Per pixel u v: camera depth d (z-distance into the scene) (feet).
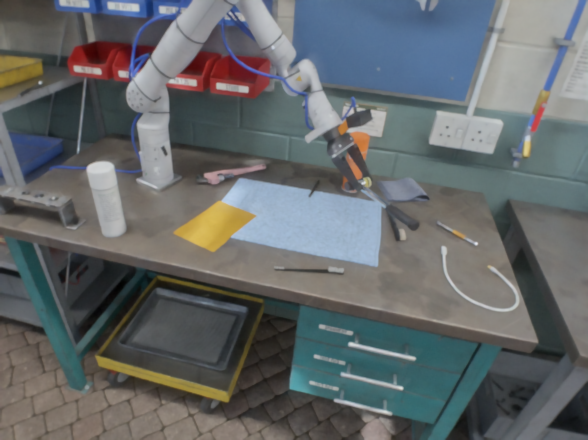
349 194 4.392
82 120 5.450
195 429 5.023
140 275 6.499
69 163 4.608
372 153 4.702
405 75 4.045
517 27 3.654
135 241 3.467
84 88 4.886
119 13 3.859
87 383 5.426
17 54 5.114
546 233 3.981
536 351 5.766
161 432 4.961
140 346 5.245
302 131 4.764
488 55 3.780
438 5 3.634
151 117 3.941
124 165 4.645
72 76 4.657
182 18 3.073
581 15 3.370
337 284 3.169
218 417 5.176
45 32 4.846
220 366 5.073
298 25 4.028
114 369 5.064
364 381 3.469
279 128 4.814
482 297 3.139
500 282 3.304
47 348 5.873
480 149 4.225
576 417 4.557
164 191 4.205
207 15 2.997
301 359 3.739
